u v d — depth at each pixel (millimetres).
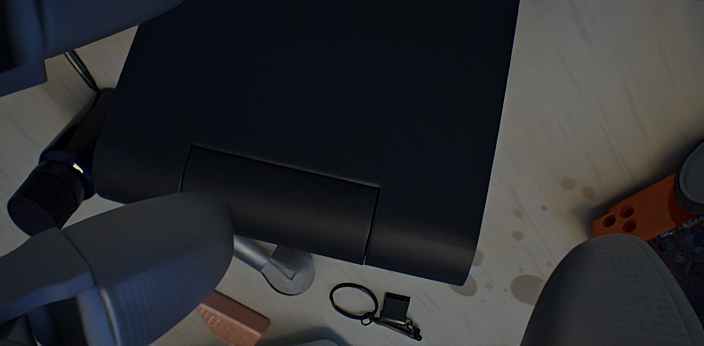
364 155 152
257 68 158
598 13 192
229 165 152
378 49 159
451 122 153
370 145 152
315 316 322
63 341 102
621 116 213
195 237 105
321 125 154
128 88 158
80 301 90
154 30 162
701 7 182
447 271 149
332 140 153
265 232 154
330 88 156
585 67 205
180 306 105
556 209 246
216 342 360
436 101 155
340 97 156
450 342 313
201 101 156
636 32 193
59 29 70
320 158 152
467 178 149
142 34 162
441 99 155
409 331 310
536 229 254
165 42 161
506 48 158
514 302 285
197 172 151
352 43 160
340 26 161
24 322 86
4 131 287
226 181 151
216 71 158
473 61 157
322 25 161
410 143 152
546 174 236
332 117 154
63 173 216
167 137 154
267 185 150
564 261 61
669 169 222
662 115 209
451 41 159
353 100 155
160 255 99
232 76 158
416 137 152
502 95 155
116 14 76
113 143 154
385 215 148
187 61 160
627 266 55
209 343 363
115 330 95
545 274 269
